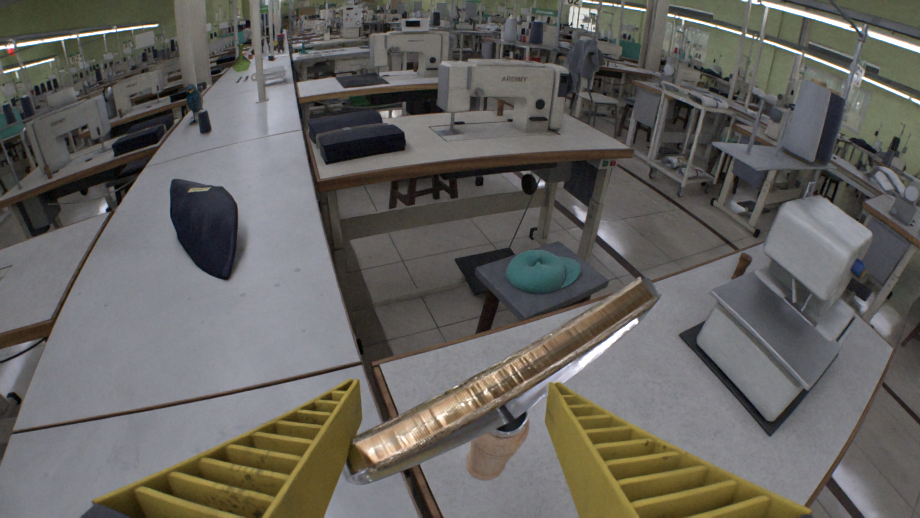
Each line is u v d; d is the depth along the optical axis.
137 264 0.731
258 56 1.752
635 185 3.060
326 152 1.141
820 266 0.445
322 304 0.677
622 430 0.103
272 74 2.250
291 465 0.084
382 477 0.142
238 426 0.470
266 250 0.795
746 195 3.283
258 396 0.515
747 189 3.428
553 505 0.422
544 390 0.183
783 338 0.474
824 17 2.143
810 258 0.461
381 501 0.417
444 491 0.434
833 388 0.538
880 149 4.913
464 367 0.591
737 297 0.548
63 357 0.492
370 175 1.123
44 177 1.246
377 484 0.435
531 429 0.510
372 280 1.923
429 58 2.284
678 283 0.782
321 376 0.557
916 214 1.770
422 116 1.592
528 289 1.197
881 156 4.286
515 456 0.477
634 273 2.088
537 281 1.187
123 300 0.634
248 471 0.075
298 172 1.112
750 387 0.516
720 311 0.563
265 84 2.276
